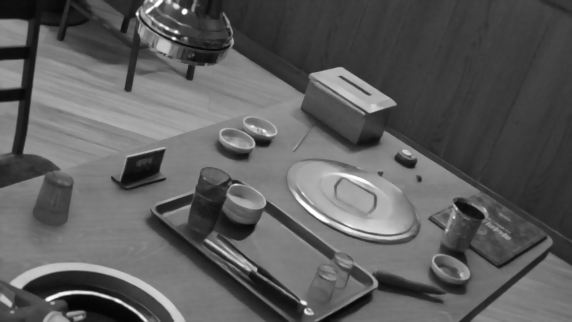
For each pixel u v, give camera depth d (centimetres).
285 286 206.7
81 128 395.4
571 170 429.7
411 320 216.8
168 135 414.4
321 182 253.4
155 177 229.9
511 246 259.5
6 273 185.1
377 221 245.8
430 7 451.5
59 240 198.9
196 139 253.2
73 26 472.8
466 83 448.7
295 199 244.1
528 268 258.1
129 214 214.9
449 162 460.4
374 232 241.0
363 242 237.9
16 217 200.5
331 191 251.2
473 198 276.0
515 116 439.0
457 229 244.5
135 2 428.4
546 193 437.7
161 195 225.5
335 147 276.2
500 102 441.6
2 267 186.1
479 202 275.1
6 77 409.8
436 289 226.8
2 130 374.7
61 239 199.4
